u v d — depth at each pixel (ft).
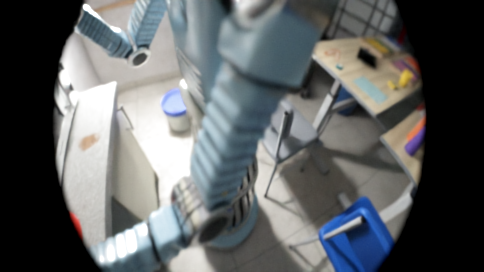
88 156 1.698
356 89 3.150
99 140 1.836
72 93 2.022
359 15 6.779
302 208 4.319
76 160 1.648
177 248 0.844
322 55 3.850
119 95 6.432
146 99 6.375
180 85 1.586
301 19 0.487
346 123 6.271
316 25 0.532
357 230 1.798
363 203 2.928
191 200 0.841
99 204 1.417
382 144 5.752
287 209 4.290
